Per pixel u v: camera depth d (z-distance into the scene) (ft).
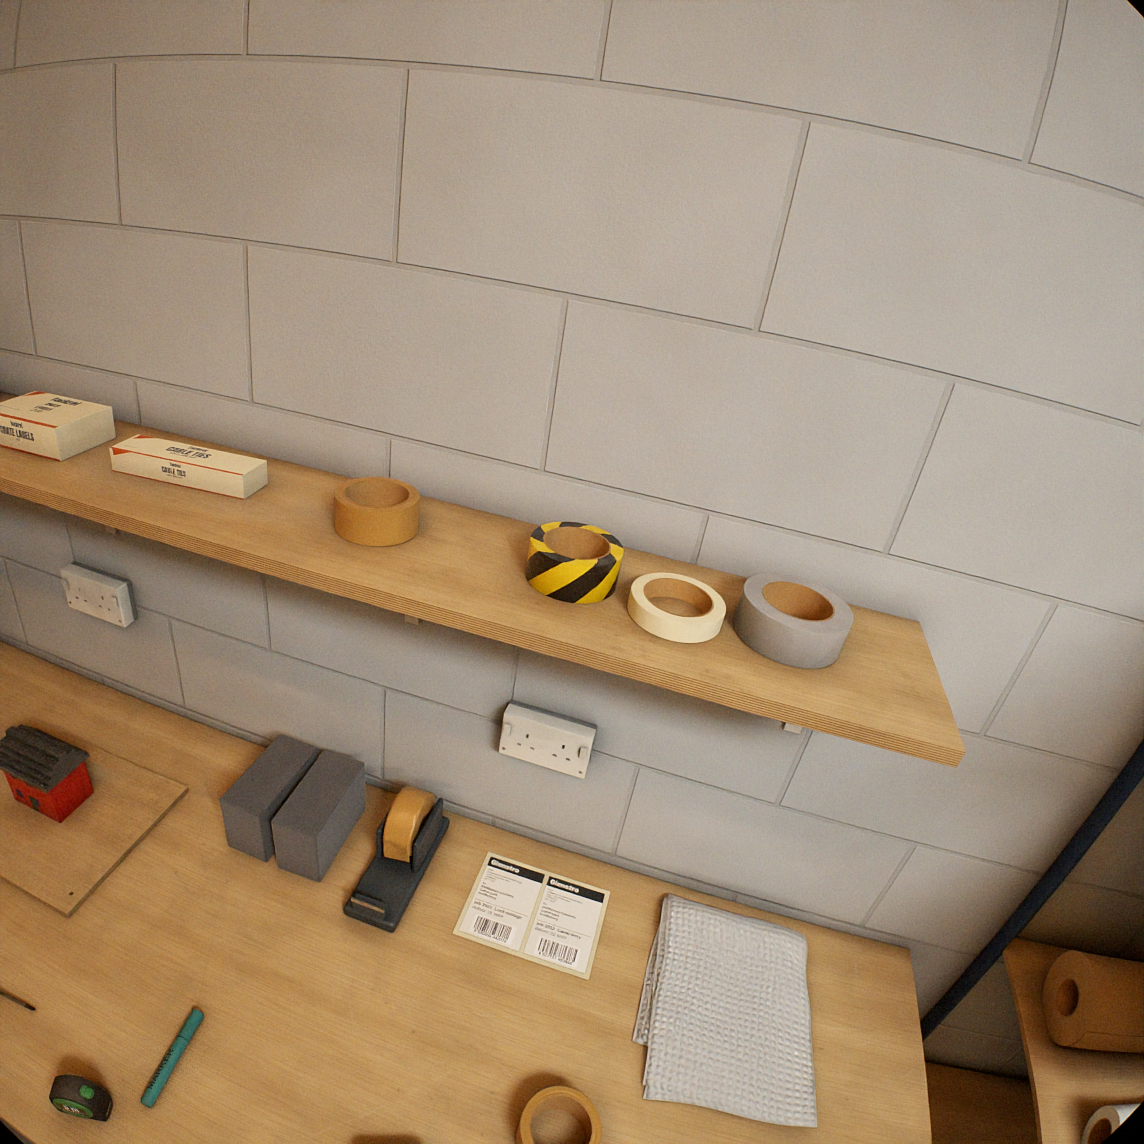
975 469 2.481
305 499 2.948
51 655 4.567
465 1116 2.655
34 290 3.241
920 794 3.173
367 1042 2.862
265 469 2.979
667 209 2.378
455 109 2.402
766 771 3.347
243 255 2.868
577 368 2.716
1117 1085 2.592
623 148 2.325
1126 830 2.961
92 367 3.353
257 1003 2.919
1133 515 2.382
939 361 2.357
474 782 3.926
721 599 2.554
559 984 3.247
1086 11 1.737
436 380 2.896
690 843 3.696
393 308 2.805
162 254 2.965
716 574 2.897
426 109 2.425
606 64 2.216
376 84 2.425
